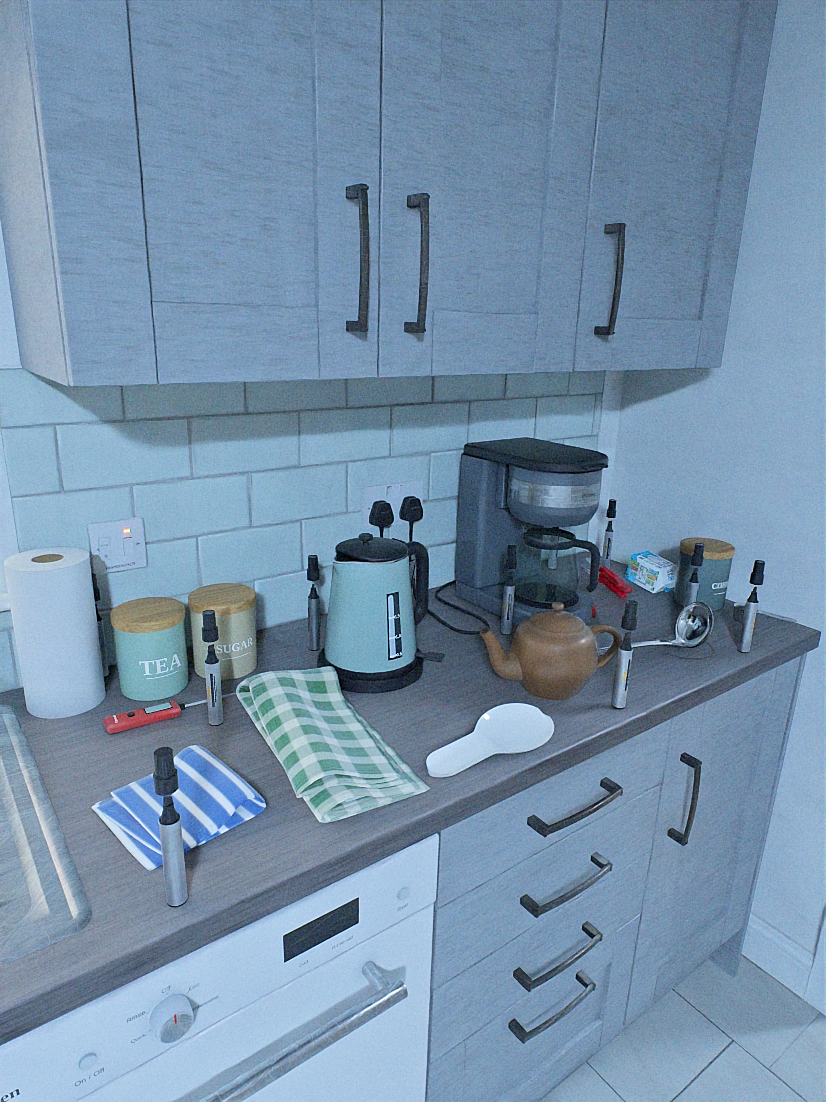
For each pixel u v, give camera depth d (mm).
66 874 759
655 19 1142
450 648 1312
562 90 1059
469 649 1310
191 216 814
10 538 1075
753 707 1384
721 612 1510
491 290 1094
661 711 1139
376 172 921
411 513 1466
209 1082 799
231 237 847
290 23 821
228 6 779
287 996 836
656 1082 1478
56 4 683
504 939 1084
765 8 1272
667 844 1324
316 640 1281
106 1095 721
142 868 775
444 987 1025
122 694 1125
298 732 958
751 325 1522
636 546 1857
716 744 1356
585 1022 1345
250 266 869
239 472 1257
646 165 1217
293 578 1379
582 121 1097
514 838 1028
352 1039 928
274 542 1334
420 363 1041
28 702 1059
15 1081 652
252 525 1299
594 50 1074
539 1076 1272
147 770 940
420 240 986
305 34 834
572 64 1057
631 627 1076
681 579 1527
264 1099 860
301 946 821
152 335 814
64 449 1079
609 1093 1454
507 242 1088
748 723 1415
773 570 1572
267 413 1258
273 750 977
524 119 1046
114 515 1149
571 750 1018
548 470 1279
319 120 860
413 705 1115
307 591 1405
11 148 829
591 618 1462
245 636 1170
